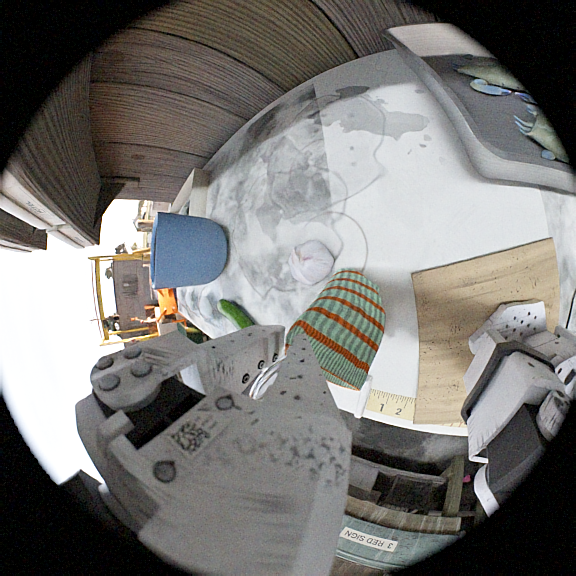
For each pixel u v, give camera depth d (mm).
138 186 489
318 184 201
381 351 166
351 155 164
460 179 88
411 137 110
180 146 353
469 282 94
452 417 89
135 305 3547
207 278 327
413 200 129
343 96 144
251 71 151
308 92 179
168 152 360
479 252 89
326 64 132
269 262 274
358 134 151
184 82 133
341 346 95
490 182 64
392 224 149
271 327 92
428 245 127
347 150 166
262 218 278
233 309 320
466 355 93
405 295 147
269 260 274
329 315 102
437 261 122
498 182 56
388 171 140
